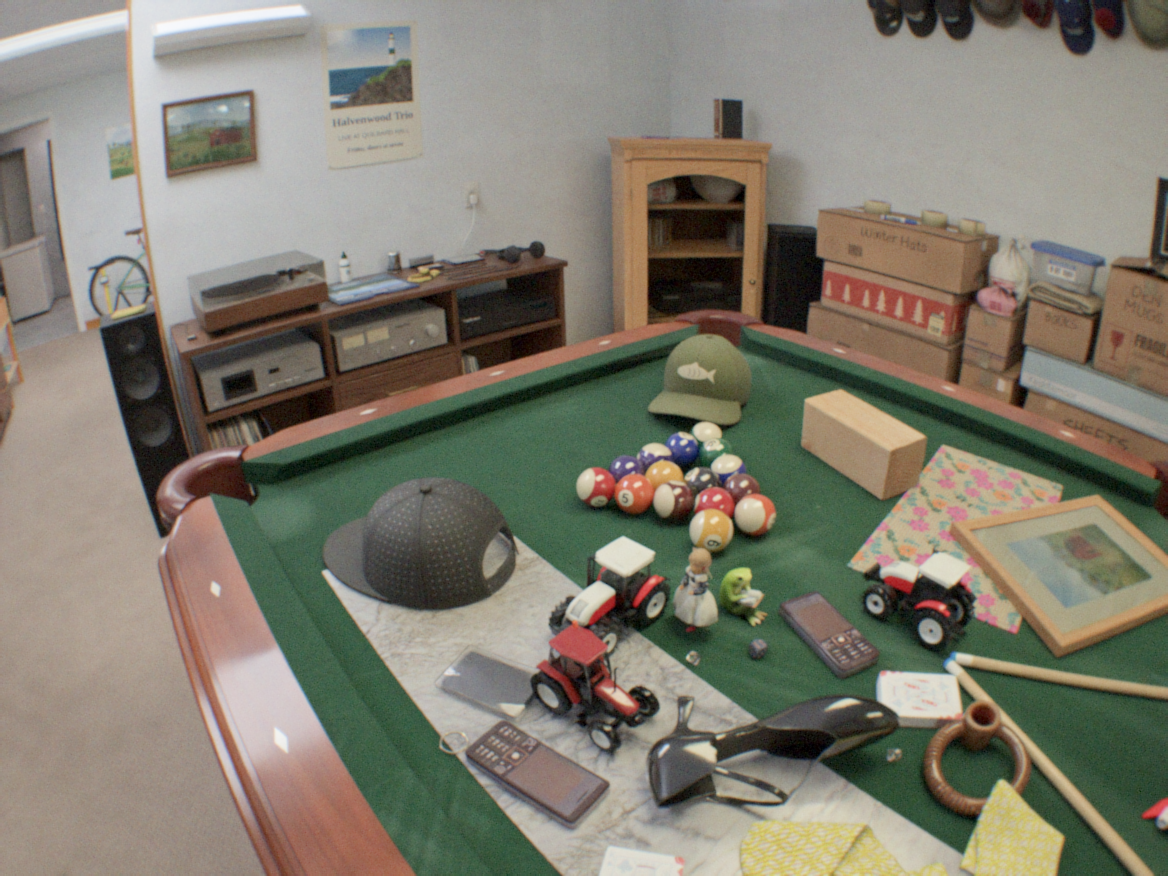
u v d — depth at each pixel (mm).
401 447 1185
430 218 2786
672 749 536
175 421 2131
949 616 657
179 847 1112
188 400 2341
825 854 454
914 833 472
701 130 3255
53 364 4274
